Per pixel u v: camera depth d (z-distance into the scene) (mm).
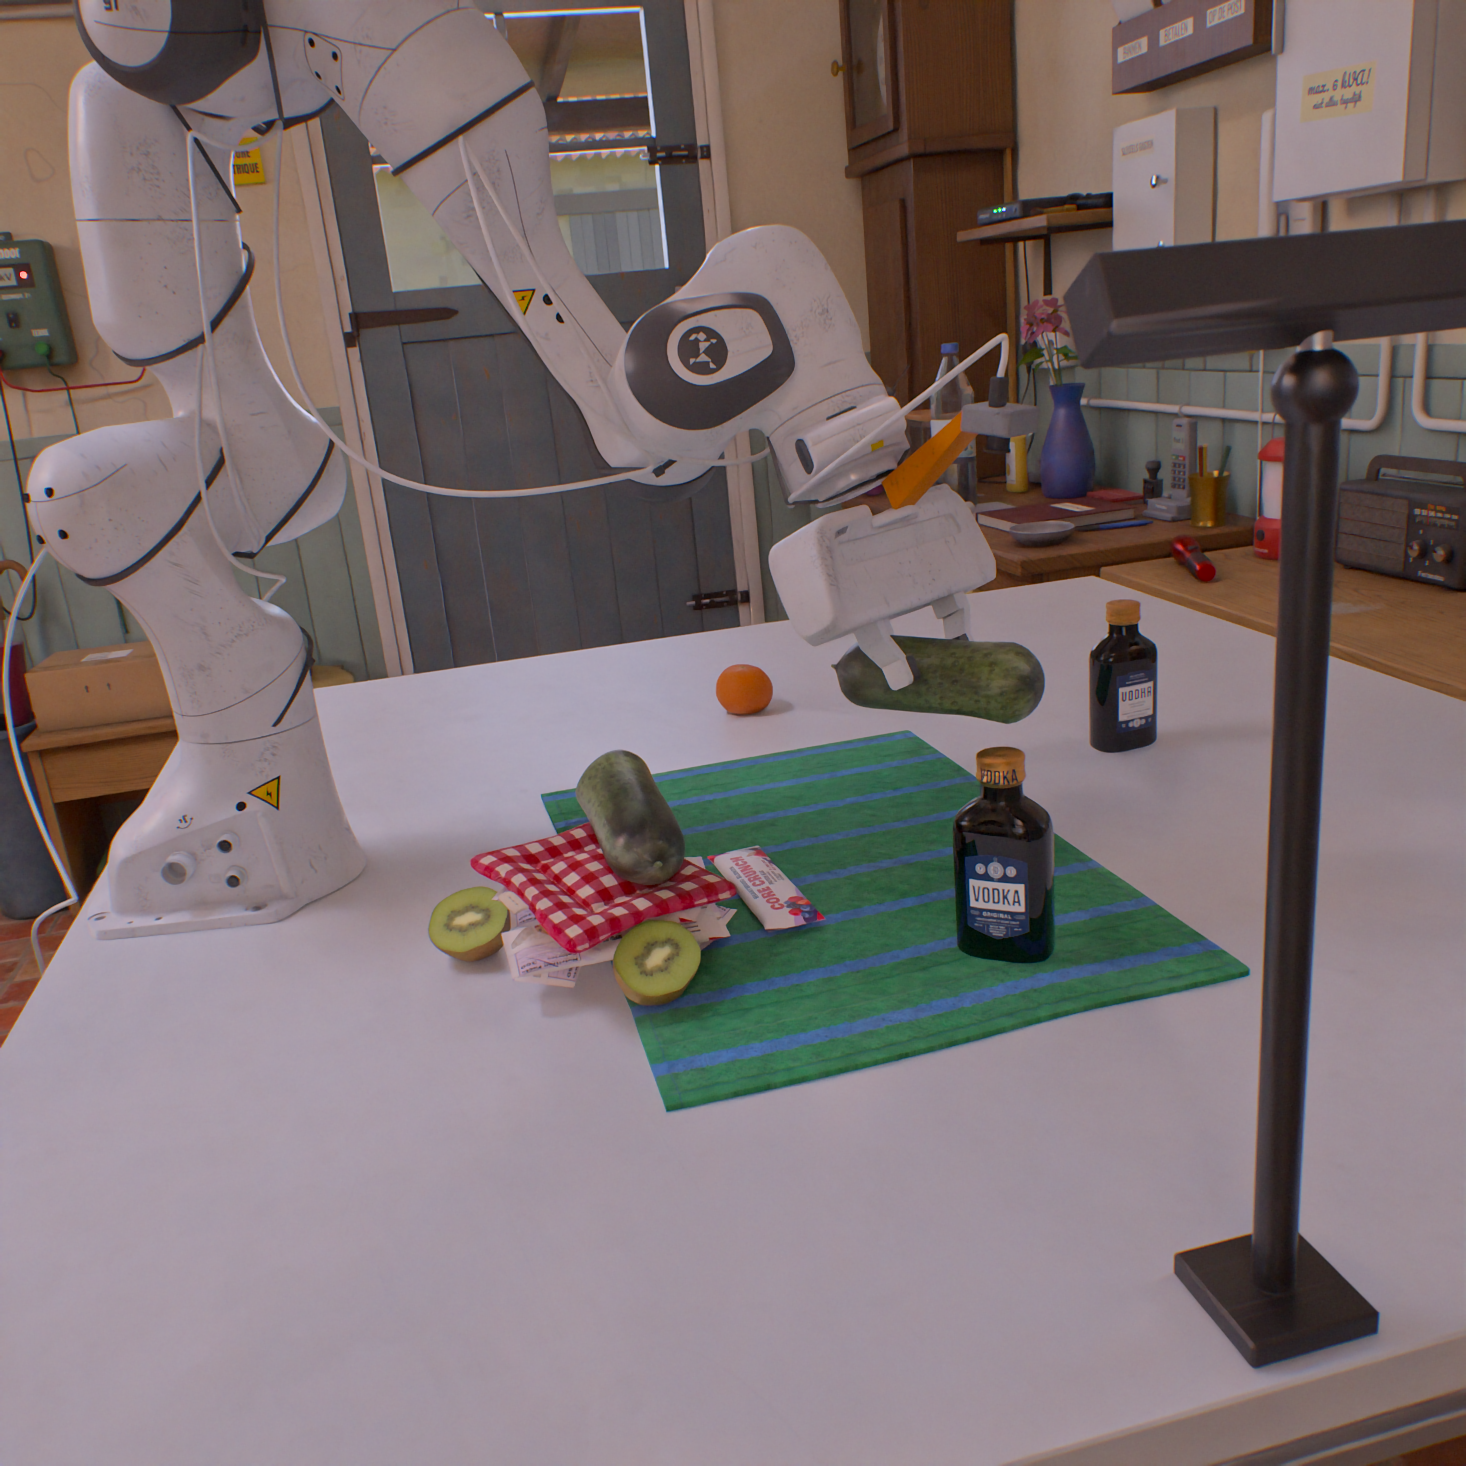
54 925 3100
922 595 877
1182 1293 570
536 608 3448
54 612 3168
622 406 853
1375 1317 535
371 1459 524
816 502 884
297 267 3088
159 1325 609
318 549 3270
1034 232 2689
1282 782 481
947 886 973
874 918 934
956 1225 625
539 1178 689
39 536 927
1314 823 483
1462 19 1627
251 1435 542
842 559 836
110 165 883
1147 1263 589
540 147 857
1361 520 1850
